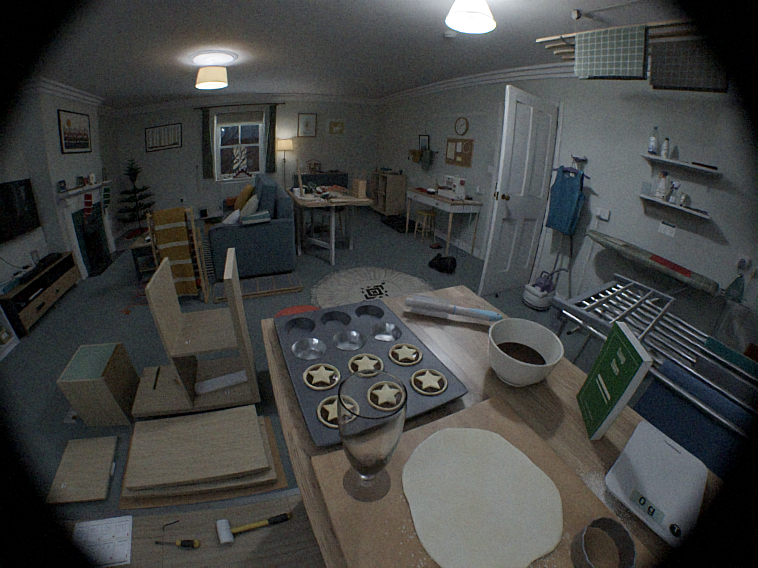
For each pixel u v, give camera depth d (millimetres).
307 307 1589
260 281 2694
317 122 5476
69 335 1575
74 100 2002
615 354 351
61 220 2073
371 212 5924
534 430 388
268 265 2806
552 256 2712
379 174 5314
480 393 476
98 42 1233
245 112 4828
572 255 2477
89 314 1896
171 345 1084
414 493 288
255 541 747
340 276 3010
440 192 3725
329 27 1948
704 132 1092
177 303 1294
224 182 5186
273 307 2394
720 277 1160
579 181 2058
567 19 1211
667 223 1525
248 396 1325
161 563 555
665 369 449
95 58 1456
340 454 343
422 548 222
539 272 2901
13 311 1255
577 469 305
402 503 278
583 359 1849
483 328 670
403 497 286
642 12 824
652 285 1709
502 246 2632
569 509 240
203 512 803
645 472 253
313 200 2912
